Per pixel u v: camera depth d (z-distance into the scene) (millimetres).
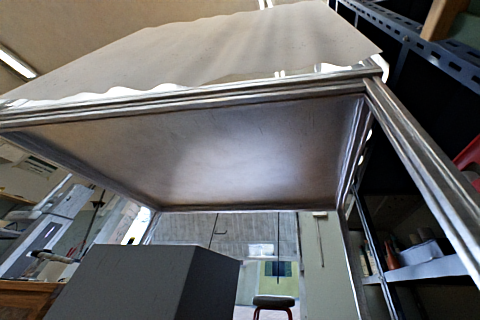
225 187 877
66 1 1730
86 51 2105
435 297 1150
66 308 348
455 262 353
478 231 168
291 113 489
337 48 494
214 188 890
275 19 814
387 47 806
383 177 946
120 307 337
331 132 543
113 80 548
